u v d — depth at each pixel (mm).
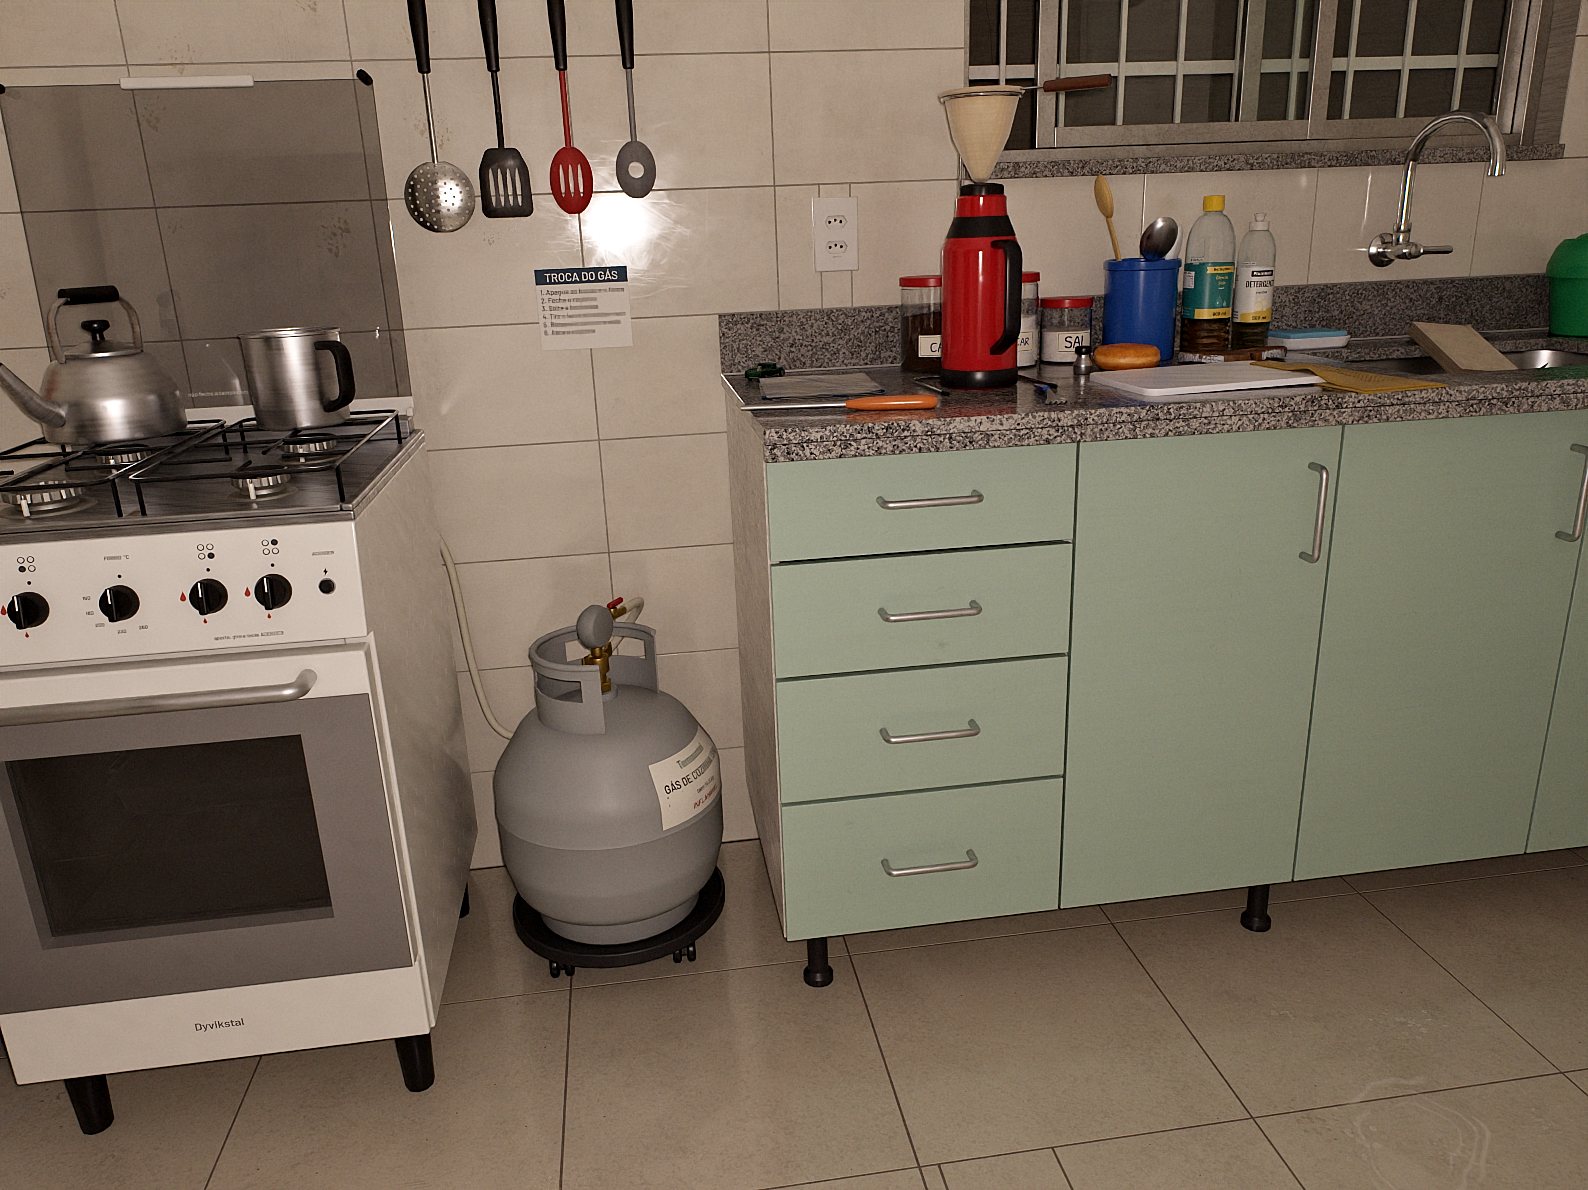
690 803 1746
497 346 1895
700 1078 1617
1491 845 1826
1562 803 1821
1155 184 1971
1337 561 1632
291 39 1720
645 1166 1469
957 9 1842
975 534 1541
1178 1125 1501
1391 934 1874
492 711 2083
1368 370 1709
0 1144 1547
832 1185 1428
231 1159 1506
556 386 1928
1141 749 1679
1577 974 1760
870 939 1914
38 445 1838
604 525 2010
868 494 1502
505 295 1872
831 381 1779
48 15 1666
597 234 1865
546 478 1971
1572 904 1934
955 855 1687
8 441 1830
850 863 1665
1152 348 1784
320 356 1574
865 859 1667
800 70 1835
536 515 1988
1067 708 1647
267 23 1709
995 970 1823
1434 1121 1491
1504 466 1625
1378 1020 1678
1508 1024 1661
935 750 1630
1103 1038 1664
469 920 2012
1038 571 1570
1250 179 1992
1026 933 1916
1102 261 1998
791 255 1919
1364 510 1614
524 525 1990
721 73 1820
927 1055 1644
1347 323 2074
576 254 1869
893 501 1475
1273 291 2036
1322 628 1663
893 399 1512
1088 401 1529
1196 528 1585
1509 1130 1472
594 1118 1552
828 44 1829
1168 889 1761
